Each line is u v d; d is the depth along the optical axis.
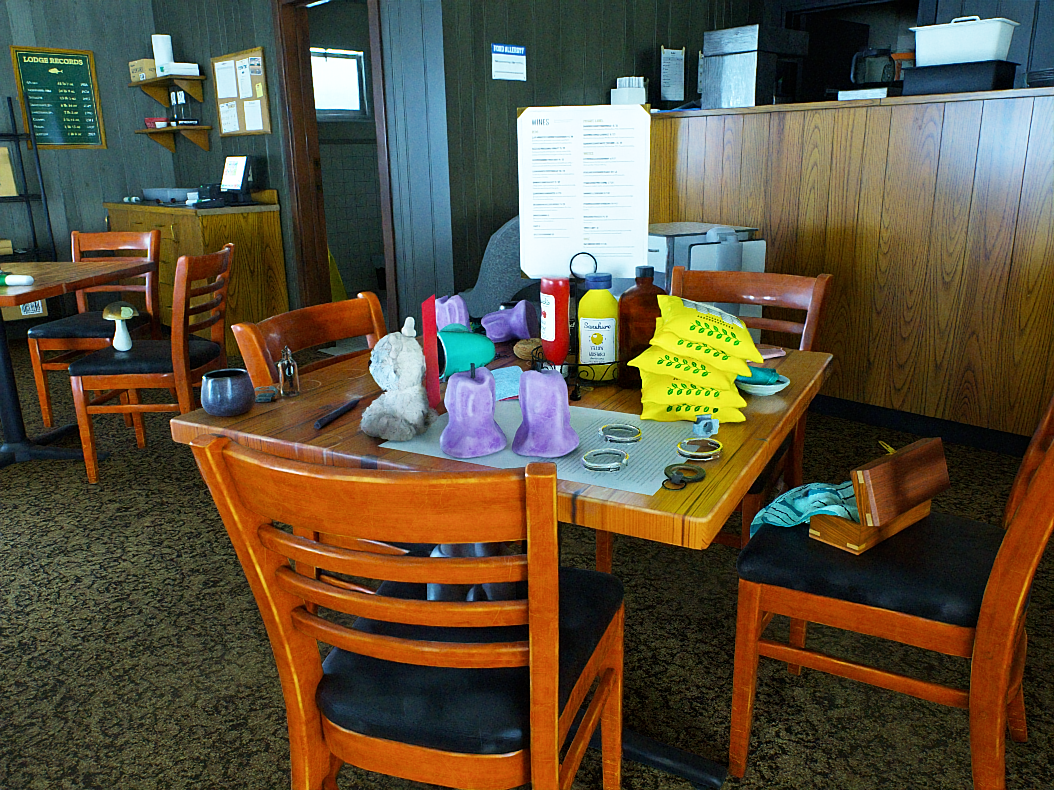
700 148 3.903
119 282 6.136
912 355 3.372
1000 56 3.054
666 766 1.566
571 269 1.511
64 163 5.775
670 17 4.755
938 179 3.163
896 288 3.364
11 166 5.300
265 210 5.083
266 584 1.037
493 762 1.051
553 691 0.989
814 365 1.593
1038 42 4.306
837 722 1.727
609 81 4.510
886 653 1.960
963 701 1.335
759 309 3.100
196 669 1.954
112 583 2.365
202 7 5.389
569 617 1.261
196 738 1.720
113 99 5.909
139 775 1.619
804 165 3.544
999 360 3.135
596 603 1.309
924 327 3.314
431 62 3.821
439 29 3.734
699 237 3.023
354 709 1.087
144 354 3.063
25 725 1.771
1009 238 3.026
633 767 1.613
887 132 3.265
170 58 5.649
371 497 0.864
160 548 2.575
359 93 7.255
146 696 1.859
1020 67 4.387
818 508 1.474
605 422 1.278
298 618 1.069
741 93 3.871
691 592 2.251
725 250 2.944
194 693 1.866
